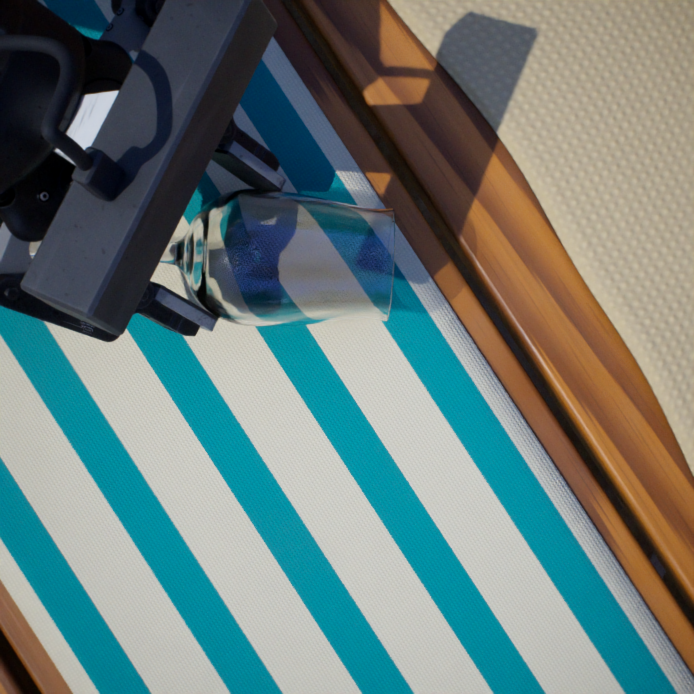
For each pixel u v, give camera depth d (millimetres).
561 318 577
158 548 573
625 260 574
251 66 435
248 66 433
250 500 574
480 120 581
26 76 427
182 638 572
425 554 572
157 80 419
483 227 579
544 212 579
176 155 414
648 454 575
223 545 573
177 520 574
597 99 578
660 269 574
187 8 423
